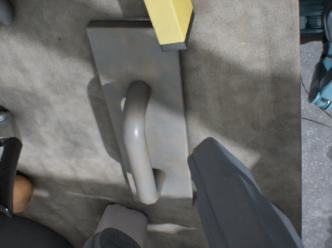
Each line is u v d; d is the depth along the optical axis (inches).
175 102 17.43
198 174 5.02
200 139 19.70
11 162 18.01
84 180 24.35
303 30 39.01
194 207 24.22
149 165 17.79
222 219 4.25
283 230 4.41
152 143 19.72
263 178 20.99
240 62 15.96
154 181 18.96
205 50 15.86
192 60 16.34
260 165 20.27
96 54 16.31
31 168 24.54
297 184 20.83
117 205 25.49
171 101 17.43
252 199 4.24
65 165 23.57
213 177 4.78
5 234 28.57
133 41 15.50
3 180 17.06
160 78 16.61
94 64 17.47
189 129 19.33
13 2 15.86
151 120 18.54
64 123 20.78
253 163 20.26
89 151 22.12
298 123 17.72
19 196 23.85
